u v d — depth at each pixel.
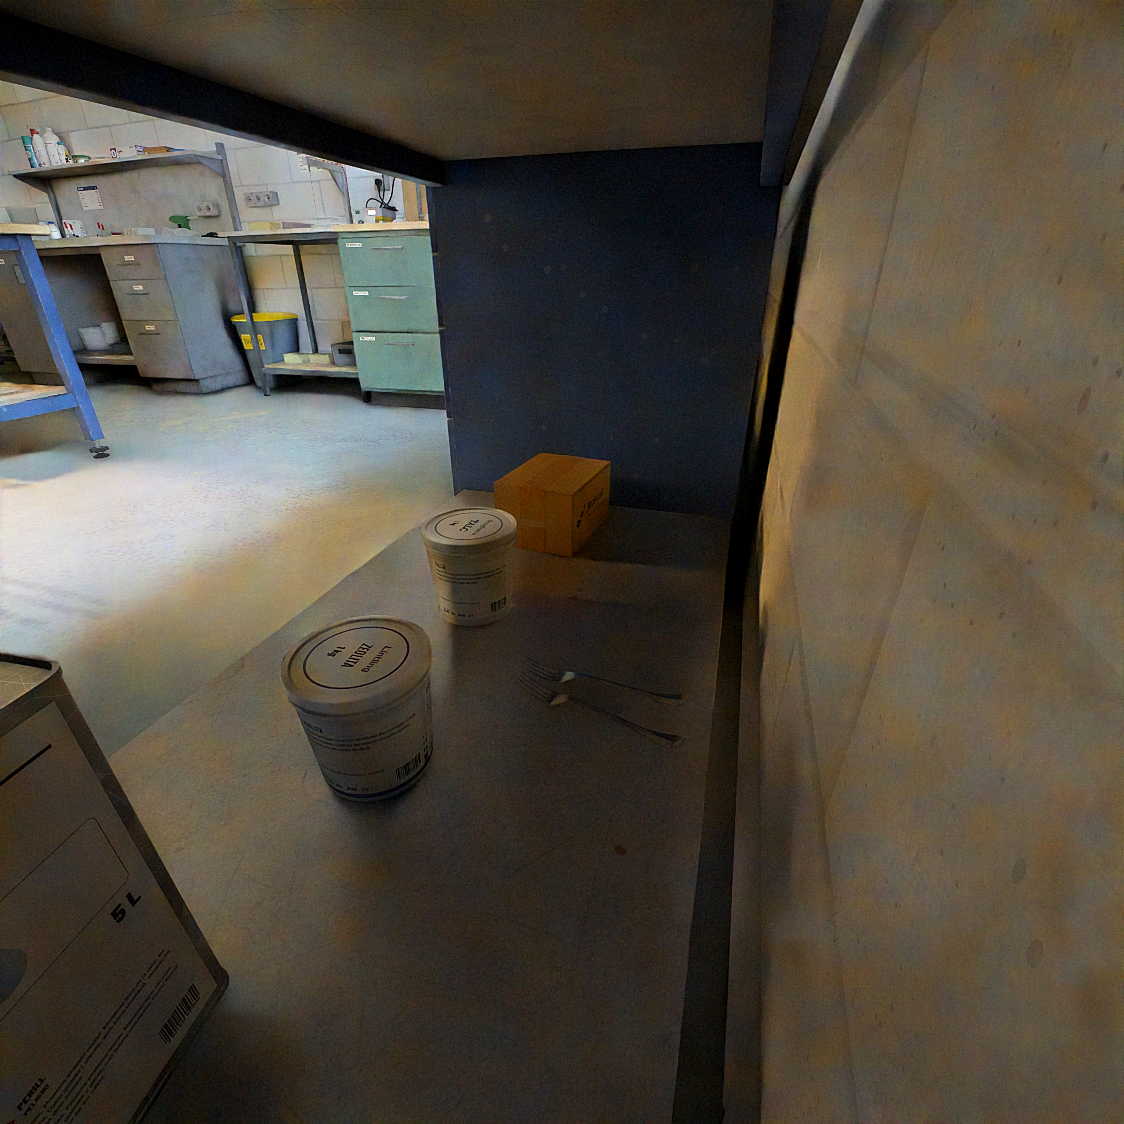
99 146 3.655
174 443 2.493
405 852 0.478
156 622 1.202
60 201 3.896
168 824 0.501
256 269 3.721
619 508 1.178
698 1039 0.542
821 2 0.274
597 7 0.417
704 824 0.759
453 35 0.466
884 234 0.349
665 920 0.427
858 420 0.355
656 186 0.914
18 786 0.243
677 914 0.431
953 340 0.211
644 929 0.421
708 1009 0.565
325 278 3.605
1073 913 0.105
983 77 0.211
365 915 0.430
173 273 3.220
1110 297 0.120
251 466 2.183
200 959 0.358
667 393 1.058
